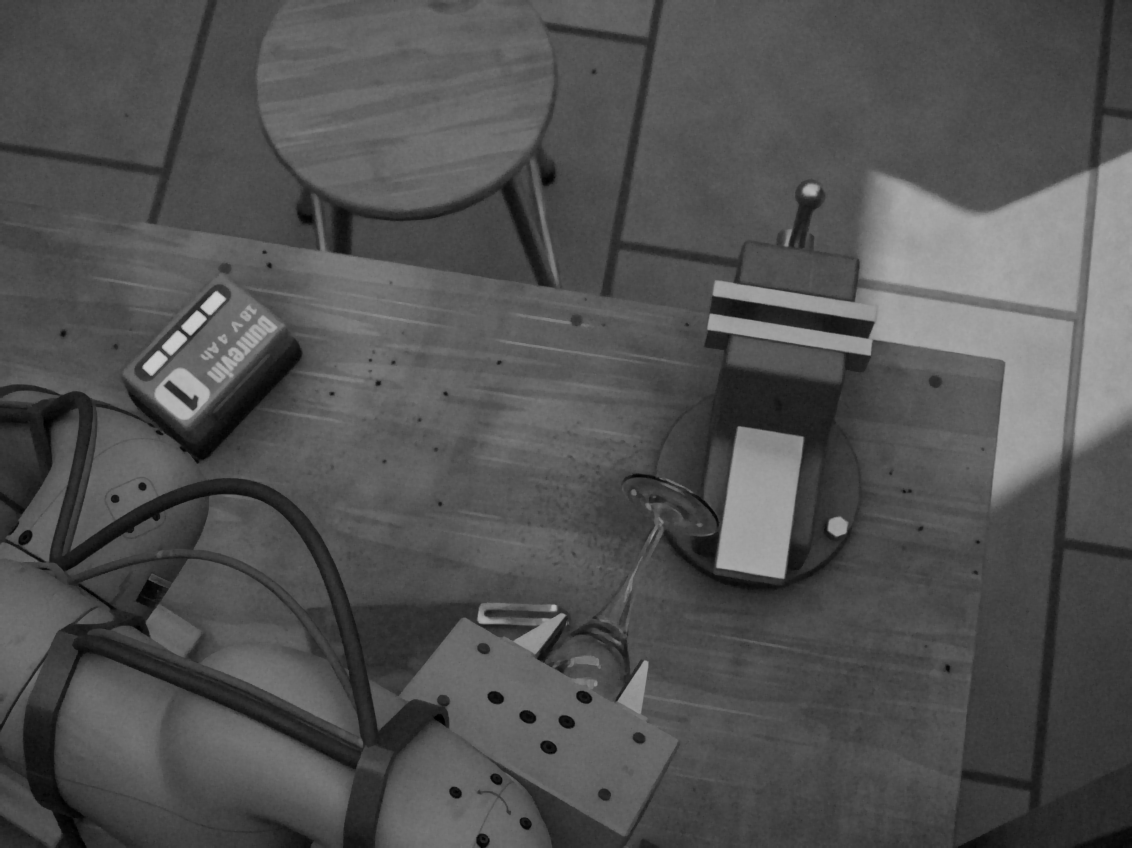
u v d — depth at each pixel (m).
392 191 1.759
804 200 1.249
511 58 1.804
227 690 0.746
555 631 0.968
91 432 0.874
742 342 1.226
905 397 1.371
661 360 1.382
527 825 0.759
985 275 2.373
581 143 2.439
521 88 1.793
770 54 2.479
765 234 2.395
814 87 2.463
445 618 1.316
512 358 1.384
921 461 1.355
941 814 1.273
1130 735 2.183
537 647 0.948
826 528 1.313
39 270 1.411
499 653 0.910
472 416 1.370
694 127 2.445
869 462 1.355
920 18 2.495
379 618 1.316
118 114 2.460
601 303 1.397
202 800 0.755
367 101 1.791
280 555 1.337
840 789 1.279
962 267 2.377
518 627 1.318
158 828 0.775
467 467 1.357
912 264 2.379
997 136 2.437
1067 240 2.388
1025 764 2.173
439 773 0.759
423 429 1.367
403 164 1.768
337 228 1.874
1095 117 2.444
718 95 2.460
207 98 2.466
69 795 0.788
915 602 1.321
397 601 1.325
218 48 2.491
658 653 1.311
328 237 2.400
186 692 0.765
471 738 0.860
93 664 0.785
